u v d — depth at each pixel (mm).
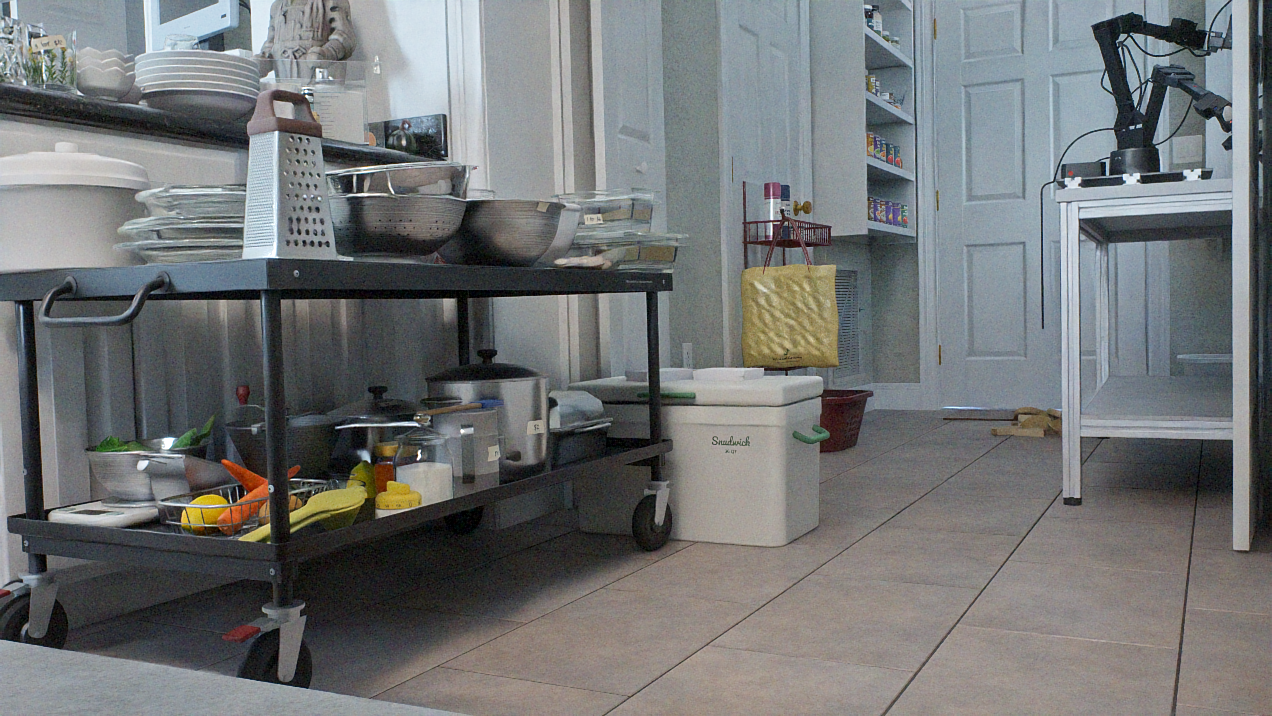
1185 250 4916
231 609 2049
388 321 2550
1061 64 5110
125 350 1931
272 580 1462
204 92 2083
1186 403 3046
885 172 5131
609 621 1902
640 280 2315
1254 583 2037
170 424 2022
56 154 1602
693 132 3690
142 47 5802
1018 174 5228
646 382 2605
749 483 2457
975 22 5277
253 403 2213
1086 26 5054
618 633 1830
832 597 2019
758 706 1479
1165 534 2475
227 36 3280
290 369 2275
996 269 5294
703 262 3759
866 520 2727
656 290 2382
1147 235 4075
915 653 1684
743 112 4092
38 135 1791
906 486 3215
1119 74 3034
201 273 1465
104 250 1645
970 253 5349
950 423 4841
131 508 1742
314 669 1686
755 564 2294
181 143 2061
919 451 3960
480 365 2074
